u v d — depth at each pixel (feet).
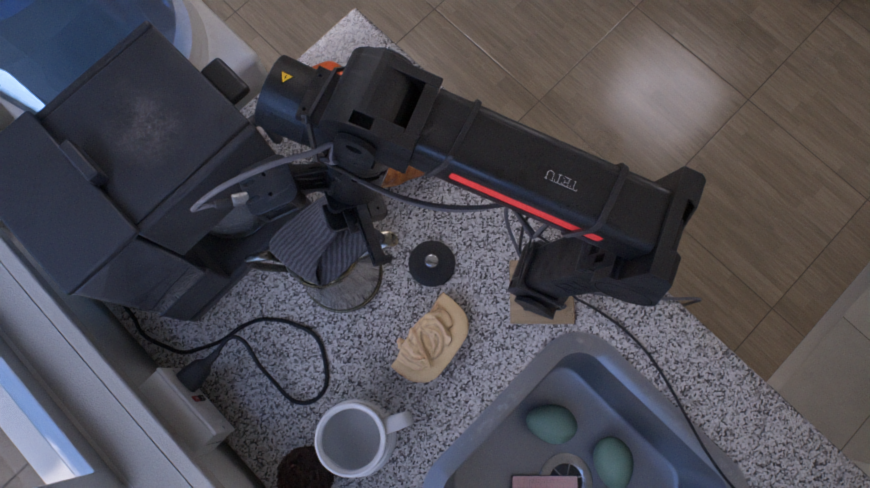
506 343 2.922
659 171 6.160
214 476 2.405
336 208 1.947
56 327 2.481
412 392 2.883
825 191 6.087
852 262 5.935
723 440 2.813
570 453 3.260
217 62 2.268
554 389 3.333
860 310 5.839
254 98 3.206
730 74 6.364
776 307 5.860
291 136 1.687
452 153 1.434
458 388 2.883
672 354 2.897
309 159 3.130
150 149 2.073
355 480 2.807
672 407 2.841
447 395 2.878
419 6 6.590
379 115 1.421
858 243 5.973
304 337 2.945
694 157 6.184
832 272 5.919
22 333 2.472
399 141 1.413
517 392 2.868
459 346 2.827
